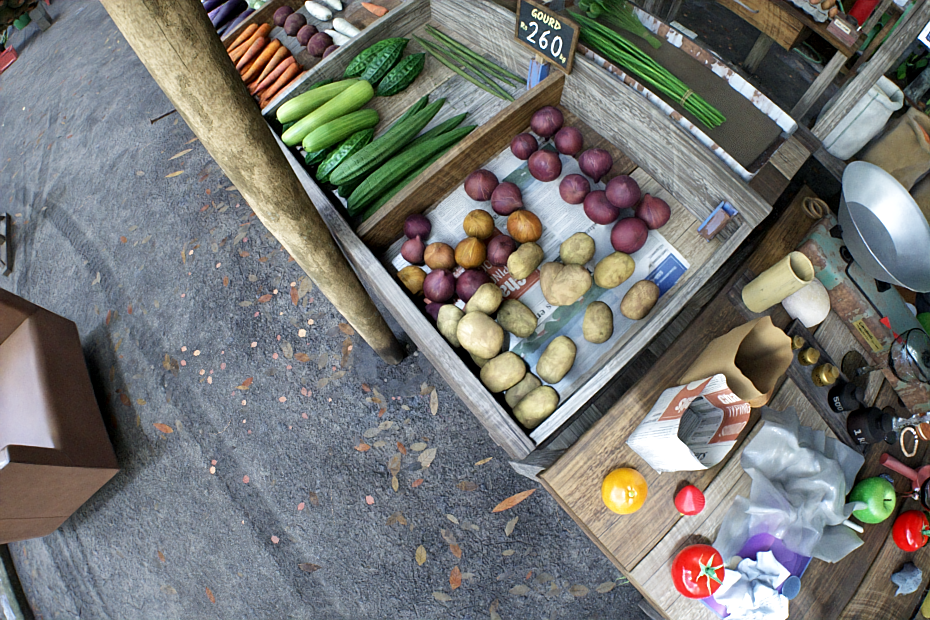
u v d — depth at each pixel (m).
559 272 0.609
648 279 0.668
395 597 1.131
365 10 0.939
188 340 1.424
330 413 1.339
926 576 0.412
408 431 1.322
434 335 0.598
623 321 0.660
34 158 1.878
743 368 0.552
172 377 1.371
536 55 0.691
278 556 1.164
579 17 0.676
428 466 1.281
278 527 1.199
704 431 0.491
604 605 1.117
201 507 1.208
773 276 0.513
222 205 1.642
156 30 0.234
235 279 1.515
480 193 0.706
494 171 0.756
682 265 0.663
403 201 0.690
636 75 0.649
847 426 0.509
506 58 0.796
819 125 0.595
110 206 1.674
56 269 1.550
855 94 0.494
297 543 1.183
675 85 0.606
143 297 1.489
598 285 0.660
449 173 0.718
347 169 0.709
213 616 1.070
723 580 0.408
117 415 1.309
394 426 1.325
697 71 0.665
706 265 0.581
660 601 0.450
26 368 0.979
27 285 1.521
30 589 0.997
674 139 0.604
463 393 0.599
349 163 0.710
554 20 0.599
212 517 1.198
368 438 1.312
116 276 1.528
